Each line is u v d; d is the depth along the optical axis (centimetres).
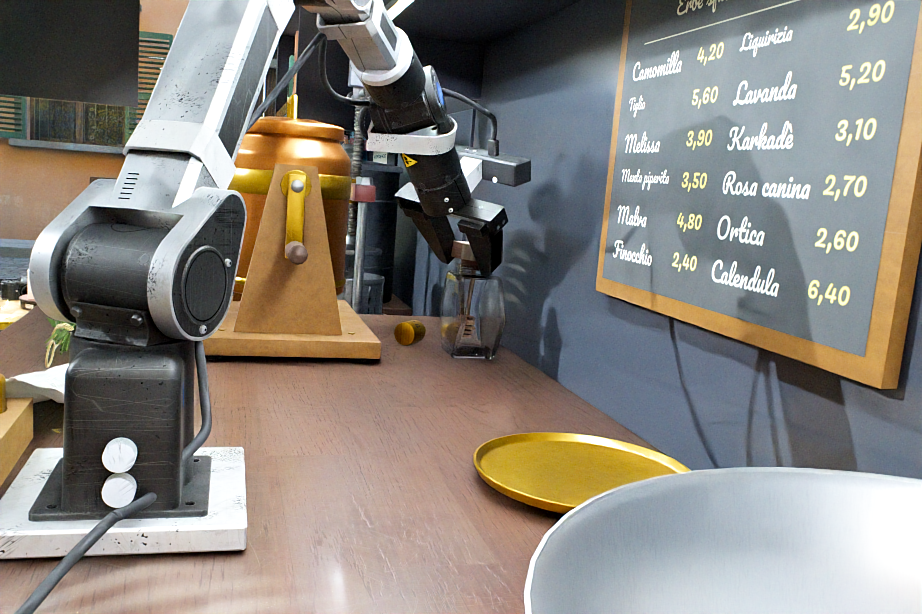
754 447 57.3
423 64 120.0
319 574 43.6
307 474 57.8
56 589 40.0
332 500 53.6
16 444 55.5
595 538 26.1
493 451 62.6
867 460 47.3
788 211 52.7
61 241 45.9
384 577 43.9
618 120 76.3
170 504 44.9
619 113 76.2
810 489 31.5
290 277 92.2
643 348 72.9
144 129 48.9
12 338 91.6
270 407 73.2
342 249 101.5
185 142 47.6
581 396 85.1
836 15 49.1
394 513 52.3
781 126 53.7
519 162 91.6
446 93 89.5
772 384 55.7
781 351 52.9
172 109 49.2
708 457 62.6
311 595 41.4
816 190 50.3
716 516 30.4
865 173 46.5
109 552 43.2
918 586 31.0
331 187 97.1
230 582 42.0
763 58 55.8
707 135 62.0
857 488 31.6
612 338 78.8
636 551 28.0
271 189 90.0
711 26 62.0
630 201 73.4
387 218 164.1
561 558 23.5
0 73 351.3
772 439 55.5
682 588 29.4
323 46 70.9
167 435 44.2
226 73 49.7
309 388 80.6
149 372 43.6
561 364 90.4
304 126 95.0
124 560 43.4
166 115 49.2
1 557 41.9
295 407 73.8
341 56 180.7
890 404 45.8
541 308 96.6
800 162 51.8
